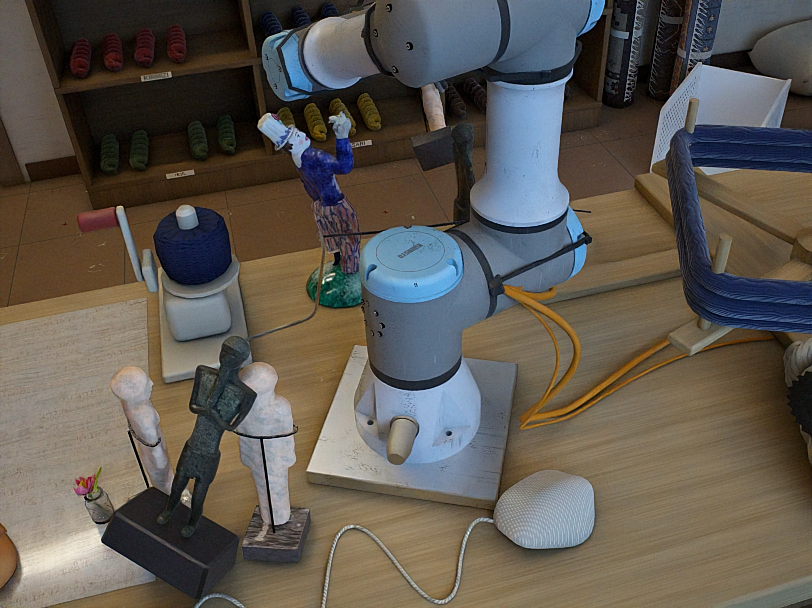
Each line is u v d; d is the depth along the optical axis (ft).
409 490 2.485
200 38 8.603
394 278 2.190
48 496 2.570
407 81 1.920
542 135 2.181
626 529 2.390
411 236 2.338
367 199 8.651
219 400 2.109
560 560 2.320
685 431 2.672
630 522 2.408
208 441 2.140
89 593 2.295
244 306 3.281
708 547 2.329
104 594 2.294
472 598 2.240
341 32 2.186
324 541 2.404
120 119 9.078
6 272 7.909
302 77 2.413
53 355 3.094
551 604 2.215
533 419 2.635
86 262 7.979
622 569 2.288
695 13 8.861
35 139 9.005
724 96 9.239
